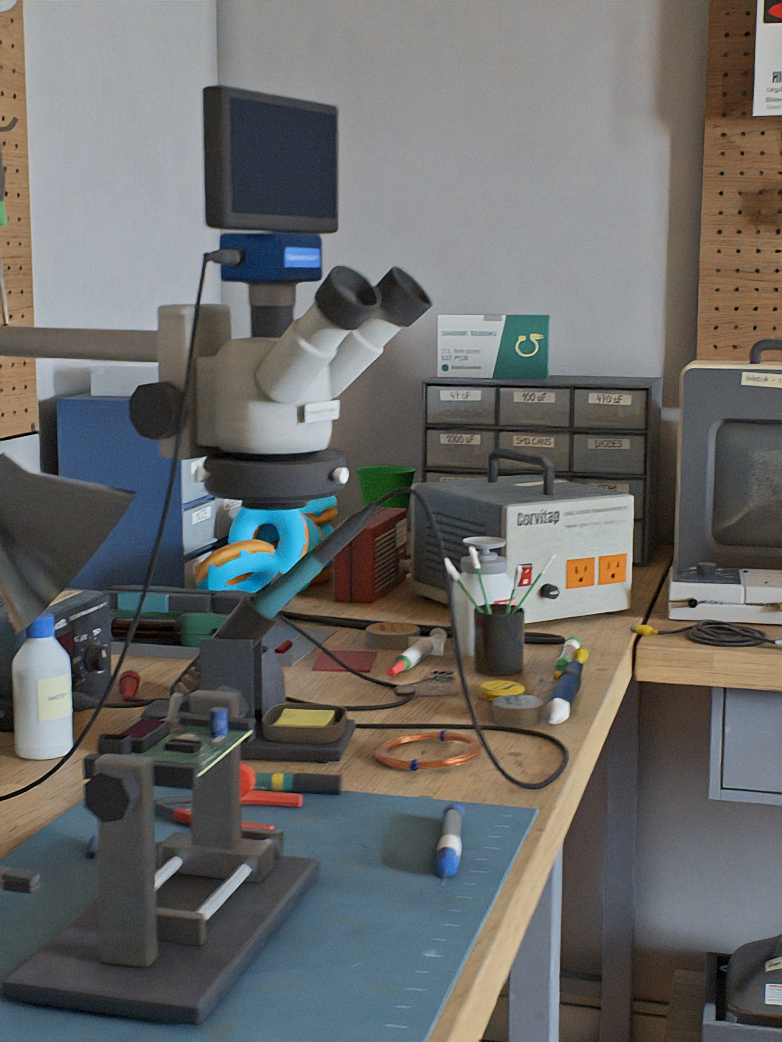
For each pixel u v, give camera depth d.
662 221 2.043
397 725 1.249
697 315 2.050
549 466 1.635
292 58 2.141
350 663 1.448
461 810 1.026
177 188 2.054
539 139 2.068
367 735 1.231
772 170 1.970
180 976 0.776
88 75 1.785
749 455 1.725
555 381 1.963
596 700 1.335
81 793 1.094
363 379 2.187
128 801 0.753
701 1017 2.029
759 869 2.147
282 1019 0.760
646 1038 2.217
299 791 1.085
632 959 2.160
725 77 1.967
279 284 0.978
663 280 2.054
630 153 2.040
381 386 2.182
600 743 1.308
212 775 0.895
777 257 1.985
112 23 1.840
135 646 1.486
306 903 0.899
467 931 0.862
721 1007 2.012
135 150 1.919
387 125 2.120
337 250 2.168
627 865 2.126
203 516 1.723
